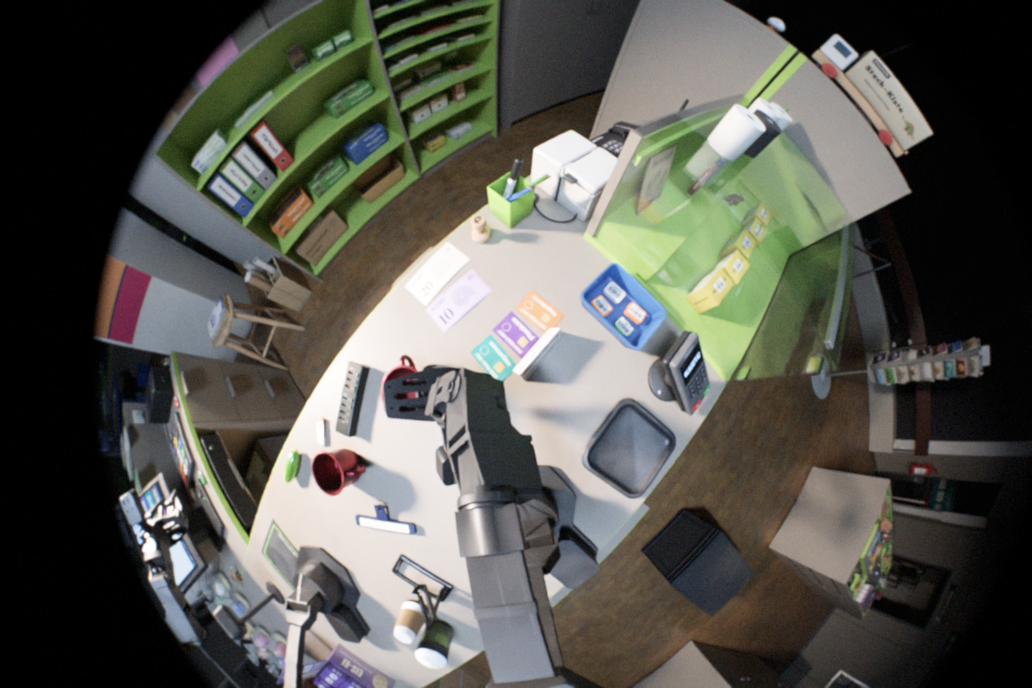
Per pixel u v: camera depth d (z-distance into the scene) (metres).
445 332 0.497
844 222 0.400
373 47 0.351
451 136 1.373
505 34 0.741
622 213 0.495
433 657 0.312
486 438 0.198
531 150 1.599
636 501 0.539
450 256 0.508
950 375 0.559
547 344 0.488
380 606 0.401
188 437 0.257
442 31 0.493
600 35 0.994
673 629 1.500
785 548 1.533
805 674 1.354
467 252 0.516
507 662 0.105
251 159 0.316
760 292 0.633
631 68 0.505
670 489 1.573
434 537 0.456
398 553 0.434
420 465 0.466
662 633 1.481
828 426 1.968
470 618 0.445
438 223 1.440
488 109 1.298
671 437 0.548
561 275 0.548
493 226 0.530
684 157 0.530
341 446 0.433
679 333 0.588
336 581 0.363
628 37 0.393
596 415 0.538
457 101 1.087
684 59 0.385
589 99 1.768
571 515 0.500
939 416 1.193
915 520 1.546
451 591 0.446
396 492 0.450
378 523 0.423
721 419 1.681
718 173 0.574
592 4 0.646
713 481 1.637
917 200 1.600
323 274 1.260
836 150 0.311
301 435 0.410
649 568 1.507
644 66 0.476
